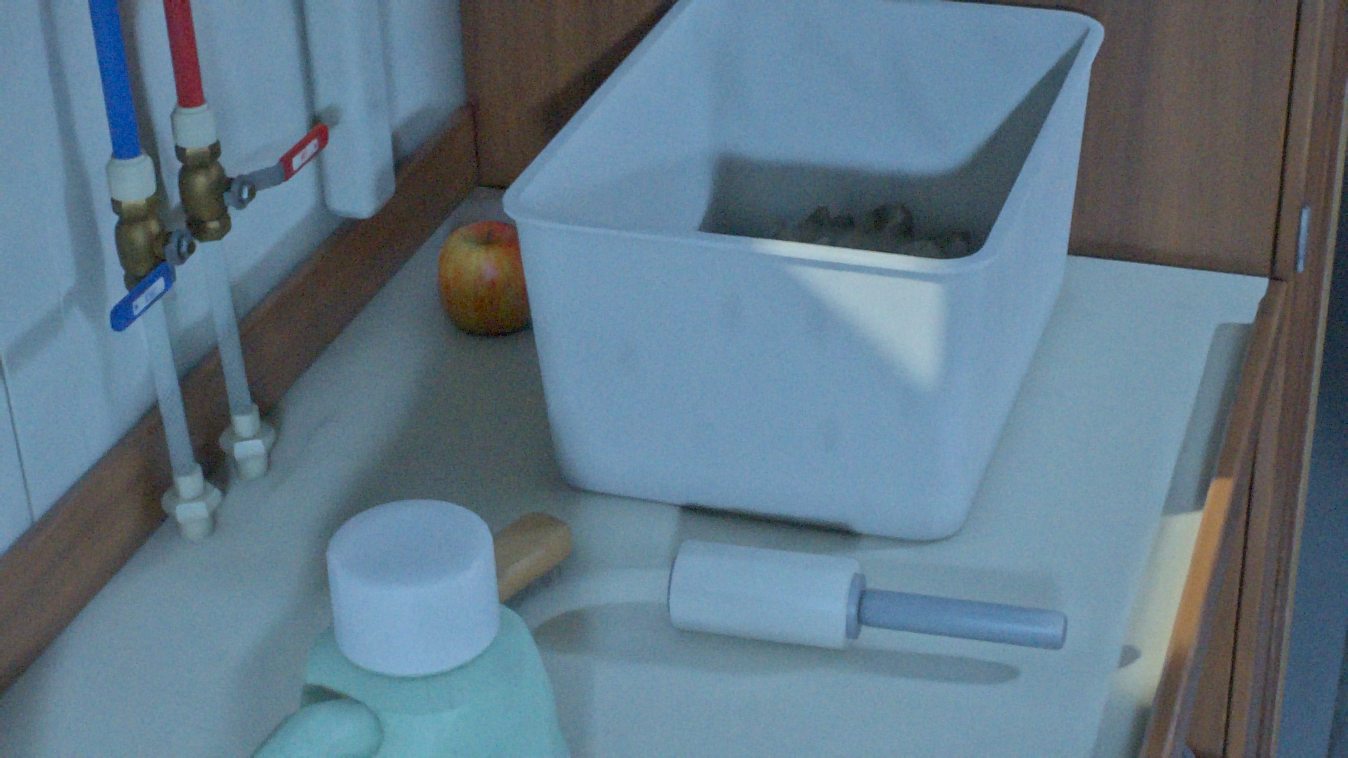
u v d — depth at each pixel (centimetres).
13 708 133.5
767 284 137.5
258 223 158.8
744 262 137.2
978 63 167.9
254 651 137.4
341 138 163.8
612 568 143.5
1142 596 139.1
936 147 171.7
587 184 153.1
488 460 154.7
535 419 159.0
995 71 167.8
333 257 167.1
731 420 143.6
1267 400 179.4
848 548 144.5
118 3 138.8
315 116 164.2
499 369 165.0
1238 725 194.4
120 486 143.5
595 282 141.3
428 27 180.7
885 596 133.8
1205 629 135.3
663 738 129.2
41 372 136.2
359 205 166.1
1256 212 172.0
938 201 173.5
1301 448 224.9
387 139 166.8
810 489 144.5
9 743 130.8
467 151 187.4
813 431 142.1
